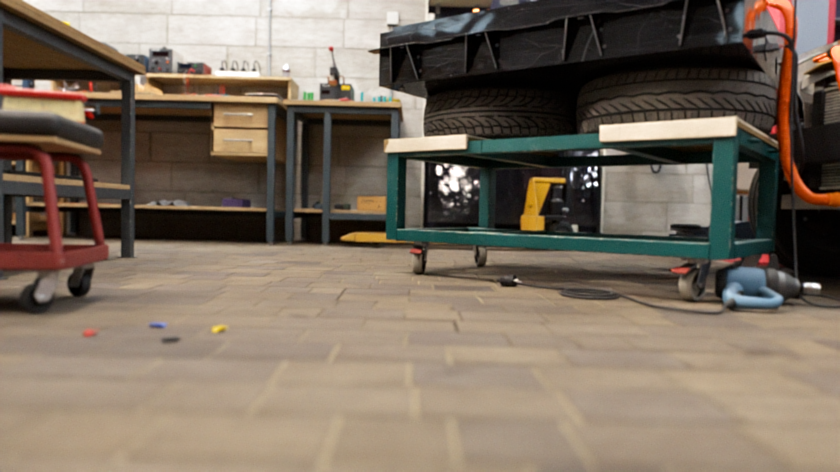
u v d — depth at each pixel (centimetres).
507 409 72.1
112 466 53.9
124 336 107.3
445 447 60.0
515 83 214.4
